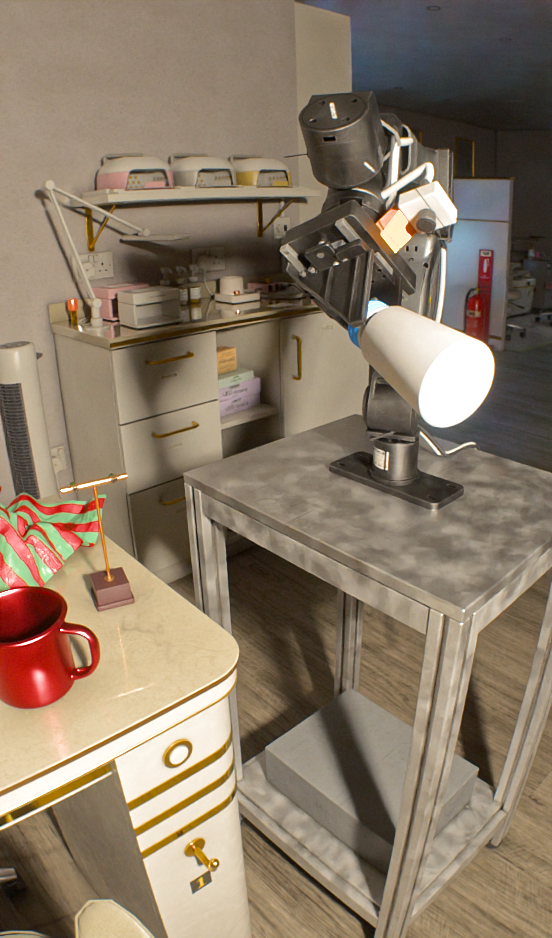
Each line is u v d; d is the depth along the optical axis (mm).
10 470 1983
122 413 1721
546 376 4459
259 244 2380
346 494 827
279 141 2289
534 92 5466
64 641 521
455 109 6955
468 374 384
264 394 2182
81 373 1843
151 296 1722
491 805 1066
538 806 1202
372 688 1603
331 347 2190
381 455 824
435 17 3388
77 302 1852
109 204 1789
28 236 1795
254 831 1202
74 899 1033
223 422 2018
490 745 1386
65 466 2105
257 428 2268
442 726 646
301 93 2340
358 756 1091
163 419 1817
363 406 794
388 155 518
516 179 8509
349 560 688
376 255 482
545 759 1325
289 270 501
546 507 772
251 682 1641
